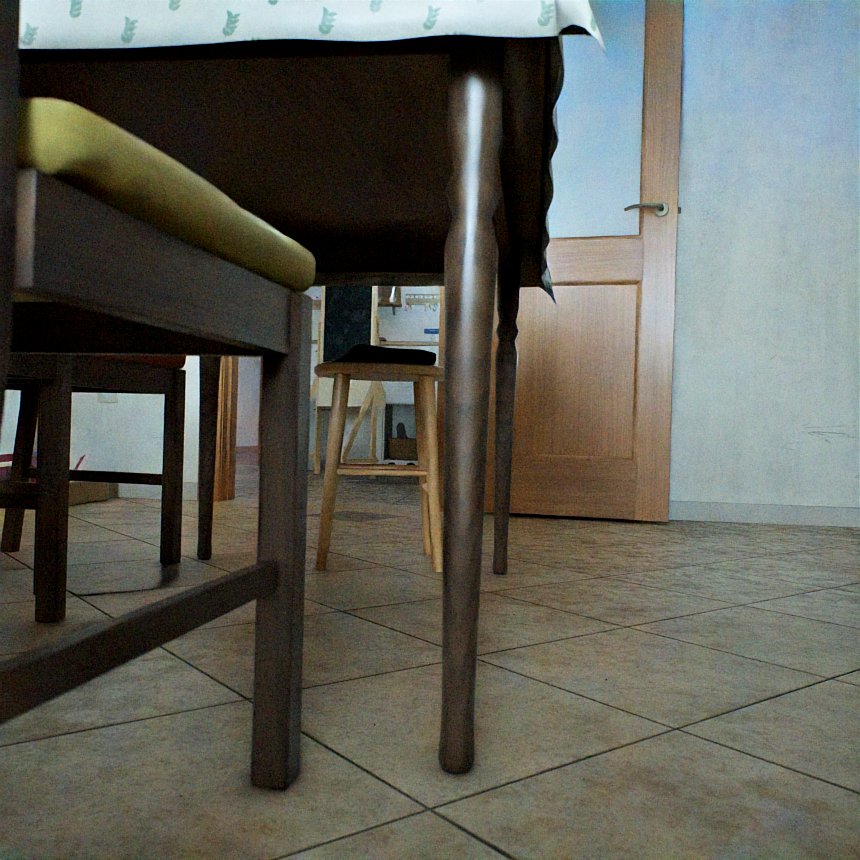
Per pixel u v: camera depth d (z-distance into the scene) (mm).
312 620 1347
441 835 646
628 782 755
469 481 755
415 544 2261
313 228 1762
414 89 1024
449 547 762
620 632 1325
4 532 1937
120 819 657
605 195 3019
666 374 2940
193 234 530
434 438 1848
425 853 618
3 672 385
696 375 3123
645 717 931
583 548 2280
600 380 3013
